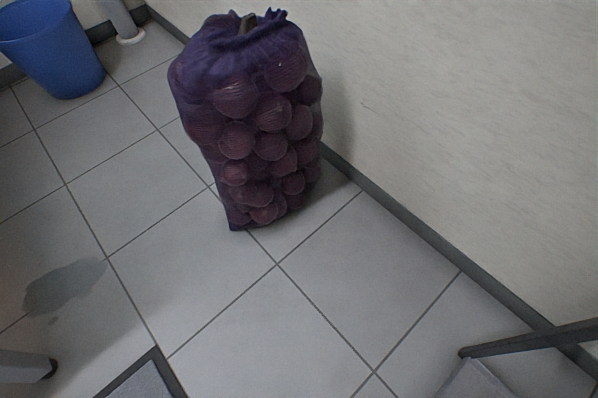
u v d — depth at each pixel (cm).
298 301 68.2
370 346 62.8
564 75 32.9
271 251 74.6
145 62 116.6
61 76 99.2
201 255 74.9
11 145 97.2
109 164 91.2
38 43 88.9
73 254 76.6
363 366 61.0
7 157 94.6
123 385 60.4
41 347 65.5
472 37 37.7
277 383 60.2
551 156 39.1
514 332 62.9
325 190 82.9
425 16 40.6
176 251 75.7
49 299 70.8
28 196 86.5
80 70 101.8
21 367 54.9
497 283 62.7
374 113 60.4
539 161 40.8
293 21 61.9
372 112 60.6
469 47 38.7
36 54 90.9
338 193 82.2
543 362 59.9
